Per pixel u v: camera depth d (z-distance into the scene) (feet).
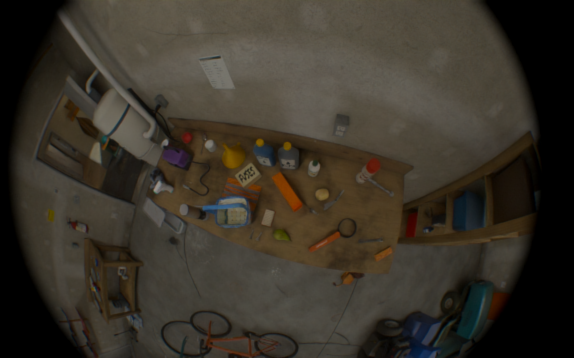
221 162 3.450
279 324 4.212
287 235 2.723
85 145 5.618
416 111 1.472
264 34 1.333
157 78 2.273
